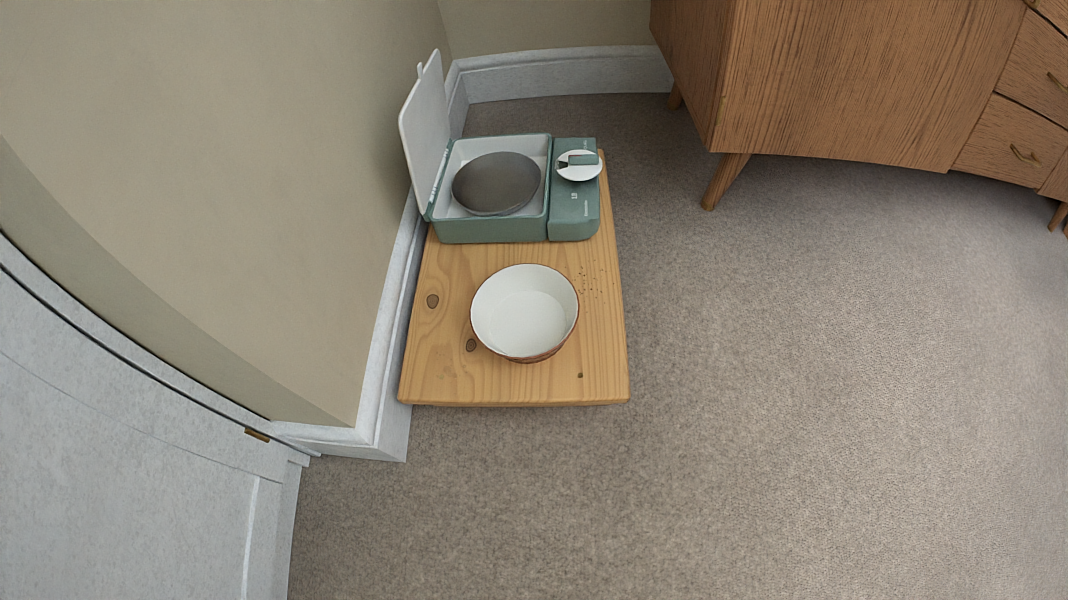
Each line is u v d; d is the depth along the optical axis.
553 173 0.573
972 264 0.541
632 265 0.639
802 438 0.466
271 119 0.296
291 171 0.332
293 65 0.315
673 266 0.629
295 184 0.339
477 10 0.737
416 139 0.462
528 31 0.780
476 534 0.466
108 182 0.149
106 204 0.150
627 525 0.451
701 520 0.439
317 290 0.378
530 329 0.495
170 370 0.298
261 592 0.354
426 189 0.529
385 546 0.466
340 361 0.414
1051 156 0.318
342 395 0.412
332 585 0.439
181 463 0.298
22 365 0.141
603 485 0.480
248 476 0.392
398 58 0.554
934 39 0.280
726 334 0.560
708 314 0.580
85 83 0.117
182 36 0.181
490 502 0.486
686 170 0.735
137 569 0.208
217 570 0.306
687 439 0.494
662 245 0.652
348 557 0.460
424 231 0.640
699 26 0.447
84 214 0.135
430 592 0.431
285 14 0.287
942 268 0.550
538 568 0.437
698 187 0.709
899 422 0.442
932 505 0.366
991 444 0.373
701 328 0.570
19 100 0.076
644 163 0.755
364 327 0.471
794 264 0.602
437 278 0.560
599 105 0.871
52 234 0.136
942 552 0.324
